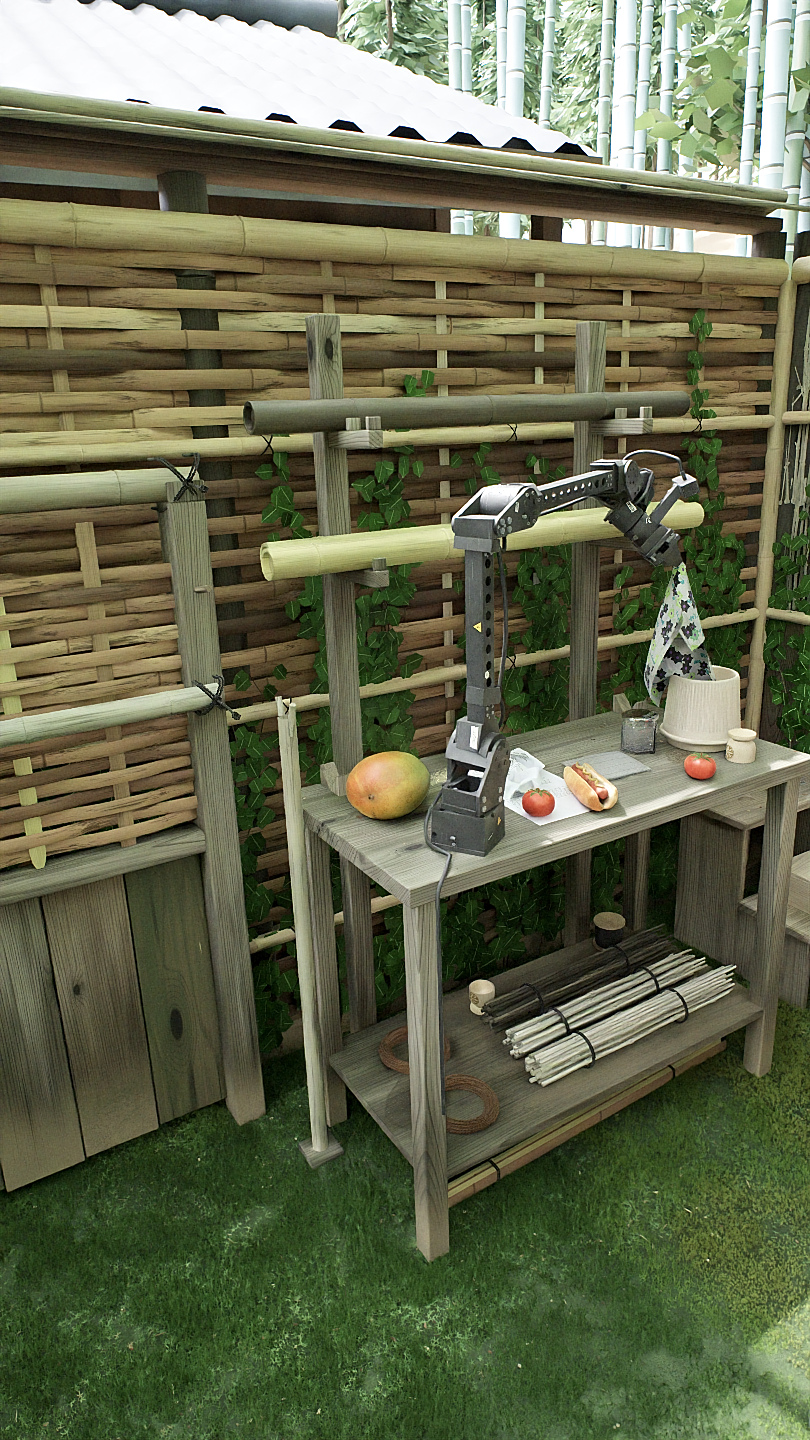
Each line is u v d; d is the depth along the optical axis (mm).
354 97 4317
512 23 7099
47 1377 1459
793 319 2445
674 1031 1942
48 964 1717
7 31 4219
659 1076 2034
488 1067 1857
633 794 1694
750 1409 1375
